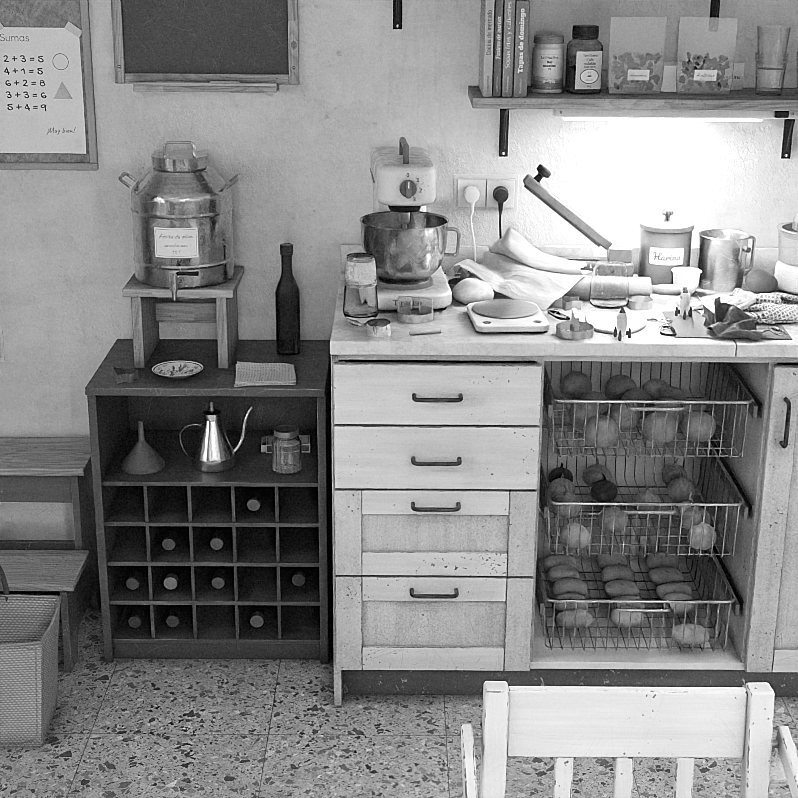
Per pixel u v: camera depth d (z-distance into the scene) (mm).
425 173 3165
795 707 3370
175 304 3577
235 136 3508
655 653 3368
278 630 3534
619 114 3294
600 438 3199
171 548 3481
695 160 3528
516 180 3540
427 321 3172
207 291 3371
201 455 3453
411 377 3081
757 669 3309
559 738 1653
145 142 3512
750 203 3563
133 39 3422
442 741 3222
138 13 3403
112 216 3571
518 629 3275
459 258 3585
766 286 3390
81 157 3513
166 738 3225
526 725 1649
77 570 3486
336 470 3150
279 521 3446
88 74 3444
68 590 3421
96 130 3503
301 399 3715
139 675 3488
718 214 3572
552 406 3136
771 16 3418
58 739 3218
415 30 3428
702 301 3342
